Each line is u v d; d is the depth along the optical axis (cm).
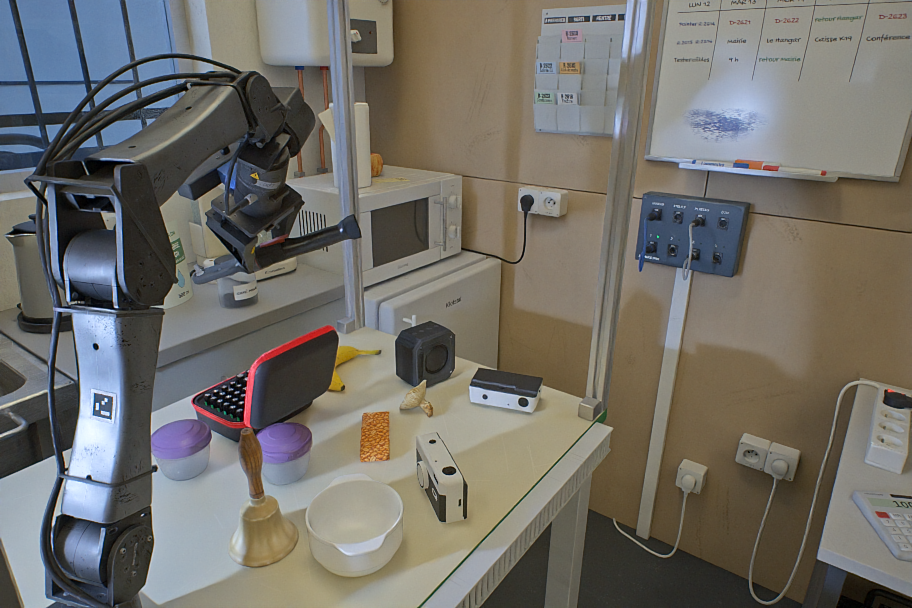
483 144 191.9
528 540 77.4
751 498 172.2
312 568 68.6
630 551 191.1
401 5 195.2
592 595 175.0
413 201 175.8
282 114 76.2
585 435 94.4
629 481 195.9
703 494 181.1
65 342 124.1
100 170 54.2
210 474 84.4
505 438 93.0
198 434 82.0
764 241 150.3
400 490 81.4
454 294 180.6
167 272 55.5
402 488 81.8
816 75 133.1
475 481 83.3
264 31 171.5
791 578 162.8
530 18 170.1
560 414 99.6
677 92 151.5
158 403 125.6
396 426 96.0
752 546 176.4
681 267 159.4
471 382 101.7
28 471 84.9
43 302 126.8
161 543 72.1
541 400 103.8
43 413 105.9
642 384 182.7
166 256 55.2
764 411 162.7
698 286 163.6
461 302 184.7
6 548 71.2
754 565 177.8
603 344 95.4
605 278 92.1
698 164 147.7
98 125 56.1
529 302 199.0
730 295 159.2
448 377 110.3
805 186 141.5
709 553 185.8
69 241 53.0
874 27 124.7
